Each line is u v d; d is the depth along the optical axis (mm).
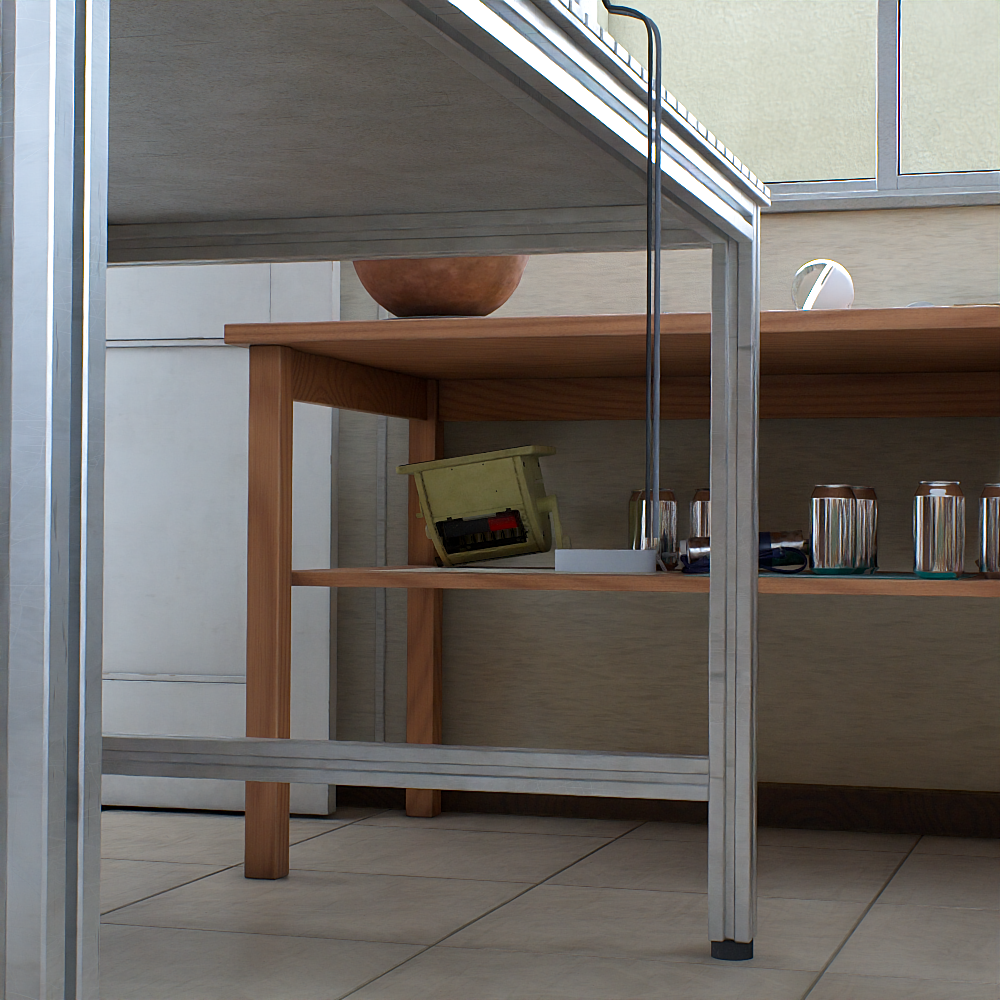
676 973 2274
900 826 3342
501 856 3084
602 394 3432
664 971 2284
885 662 3360
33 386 819
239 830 3331
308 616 3473
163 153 2087
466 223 2448
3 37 838
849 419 3384
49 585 817
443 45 1409
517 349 2923
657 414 1654
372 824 3409
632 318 2700
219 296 3524
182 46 1624
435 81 1744
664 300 3476
